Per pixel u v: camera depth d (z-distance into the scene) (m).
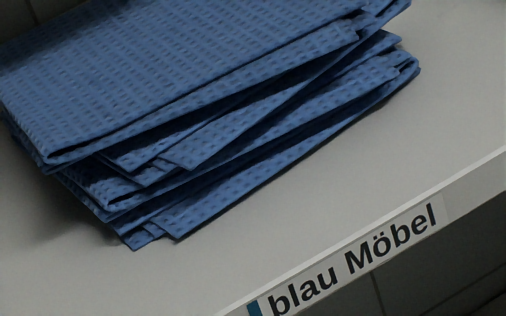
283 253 0.539
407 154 0.569
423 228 0.547
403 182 0.553
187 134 0.572
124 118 0.570
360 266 0.540
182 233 0.565
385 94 0.604
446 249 1.009
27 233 0.614
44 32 0.672
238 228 0.564
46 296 0.567
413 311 1.018
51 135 0.572
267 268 0.535
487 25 0.637
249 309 0.525
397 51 0.612
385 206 0.543
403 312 1.014
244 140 0.582
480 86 0.594
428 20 0.659
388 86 0.607
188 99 0.571
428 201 0.543
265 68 0.572
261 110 0.572
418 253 0.999
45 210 0.625
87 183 0.583
